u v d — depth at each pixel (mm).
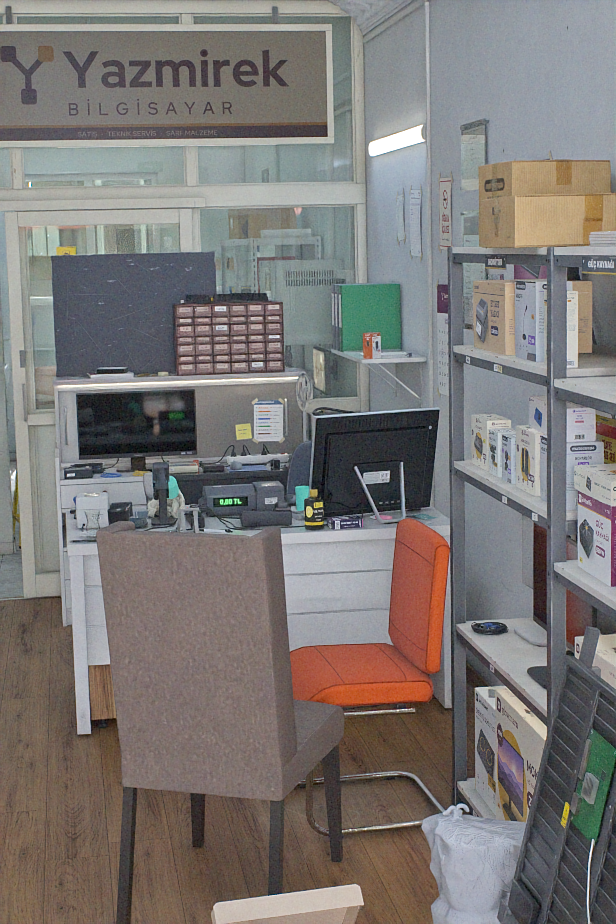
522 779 4239
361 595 5848
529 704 4061
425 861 4508
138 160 13031
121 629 3994
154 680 4009
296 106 7839
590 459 3836
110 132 7710
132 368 7836
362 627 5866
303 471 6766
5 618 7590
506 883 3574
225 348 7703
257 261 9982
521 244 3795
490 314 4380
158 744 4065
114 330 7810
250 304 7837
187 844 4677
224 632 3903
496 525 5838
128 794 4122
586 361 3978
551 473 3762
